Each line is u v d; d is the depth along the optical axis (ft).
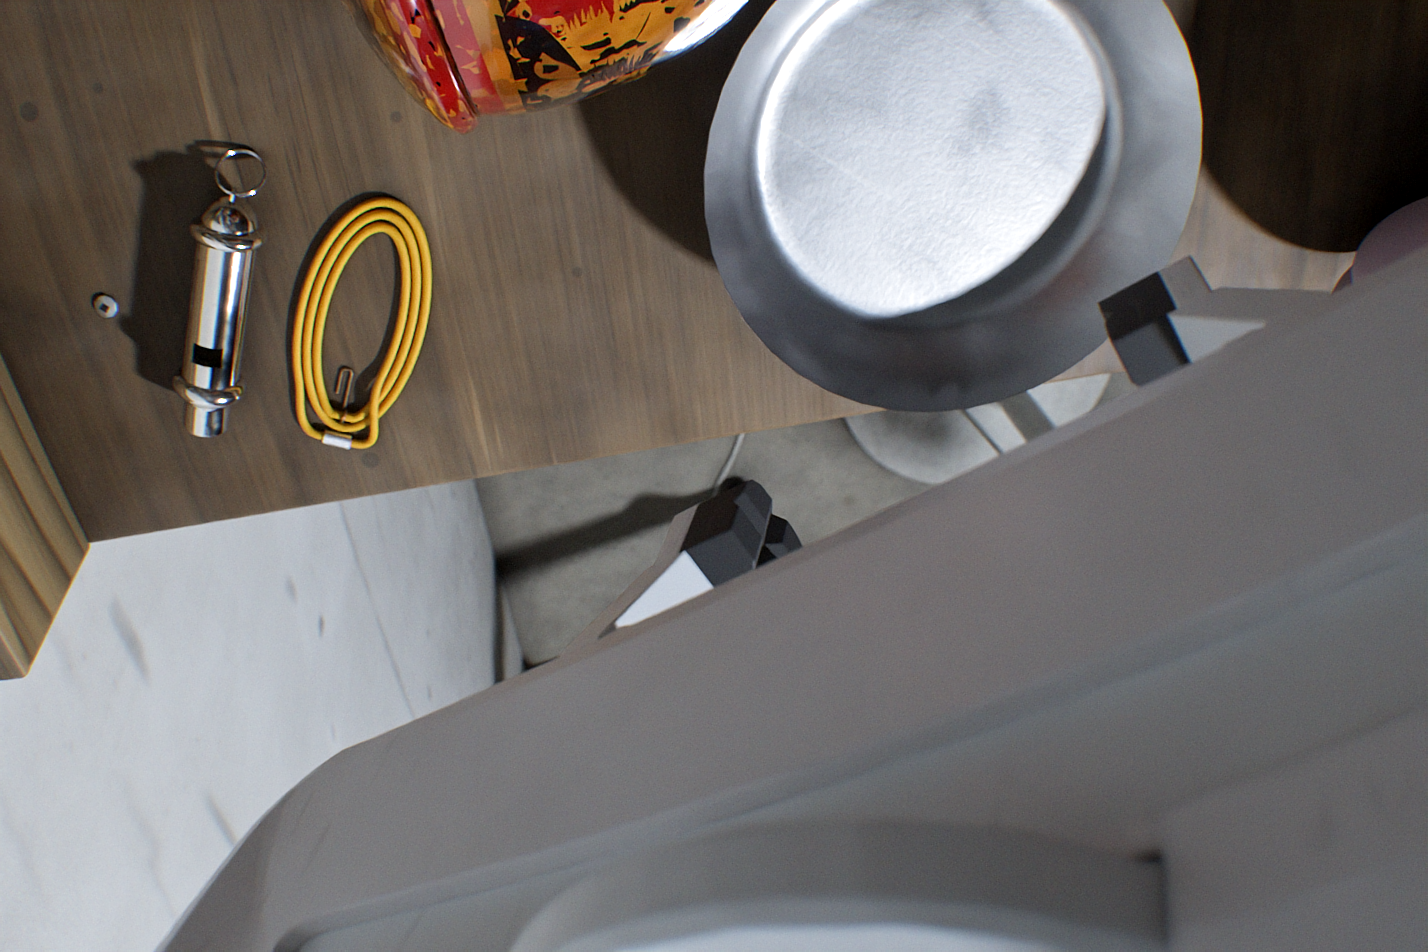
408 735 0.462
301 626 2.092
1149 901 0.179
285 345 1.077
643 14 0.615
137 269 1.007
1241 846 0.177
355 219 1.018
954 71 0.984
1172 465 0.286
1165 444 0.296
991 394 1.094
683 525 0.559
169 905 1.302
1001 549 0.306
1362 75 1.070
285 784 1.831
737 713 0.322
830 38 0.953
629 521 4.880
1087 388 4.724
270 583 1.959
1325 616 0.218
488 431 1.165
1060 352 1.085
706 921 0.187
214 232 0.936
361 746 0.492
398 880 0.360
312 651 2.132
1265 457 0.262
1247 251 1.174
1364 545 0.216
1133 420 0.316
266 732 1.794
